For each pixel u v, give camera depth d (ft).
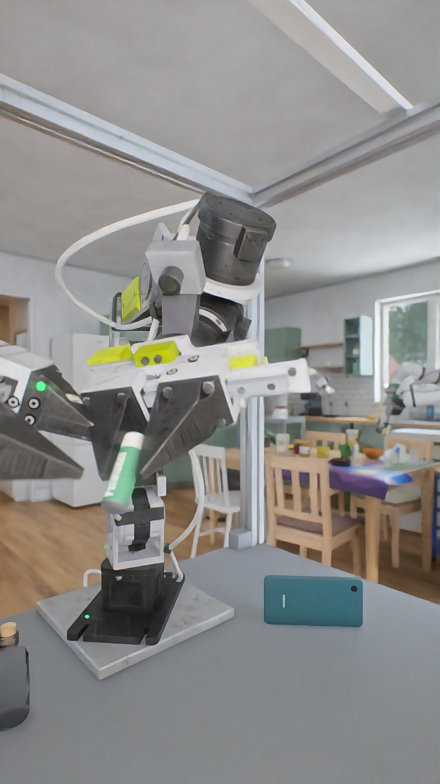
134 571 2.077
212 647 1.935
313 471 7.666
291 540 8.185
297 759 1.343
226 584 2.574
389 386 9.489
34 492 15.779
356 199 11.014
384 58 6.380
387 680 1.713
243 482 3.264
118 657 1.783
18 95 2.114
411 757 1.351
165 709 1.555
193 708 1.560
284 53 6.287
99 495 15.248
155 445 0.813
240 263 1.094
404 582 9.091
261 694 1.633
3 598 8.371
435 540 10.217
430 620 2.167
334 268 17.088
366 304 18.238
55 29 5.875
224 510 9.379
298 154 8.943
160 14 5.642
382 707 1.566
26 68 6.580
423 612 2.246
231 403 0.932
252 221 1.057
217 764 1.325
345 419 16.868
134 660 1.810
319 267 16.954
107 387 0.956
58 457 0.700
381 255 15.477
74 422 0.905
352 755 1.358
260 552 3.092
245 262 1.097
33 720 1.503
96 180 10.039
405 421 16.509
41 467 0.685
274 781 1.267
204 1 5.454
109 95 7.176
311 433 13.248
